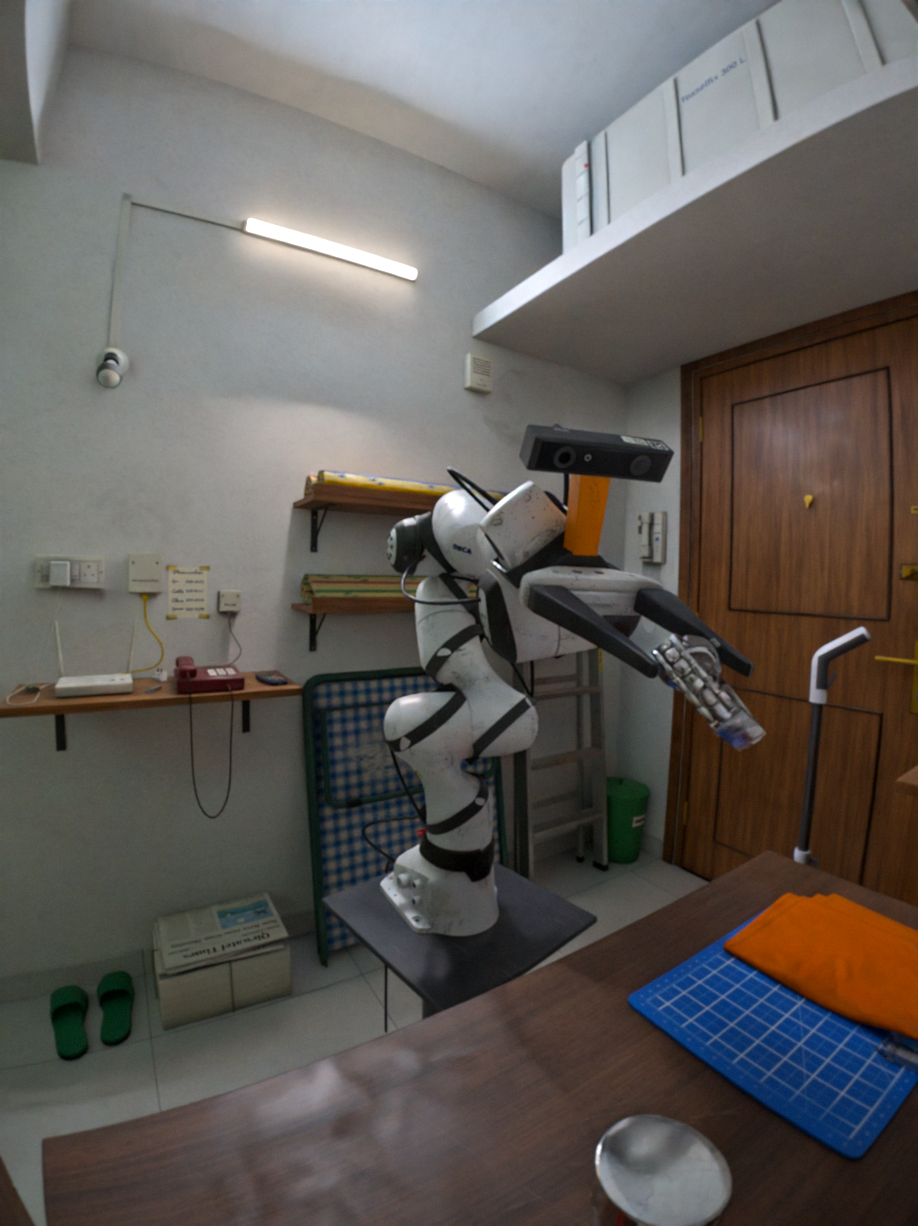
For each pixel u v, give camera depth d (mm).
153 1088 1060
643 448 418
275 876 1641
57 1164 269
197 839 1519
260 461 1573
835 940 507
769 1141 300
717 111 1125
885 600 1501
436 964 737
